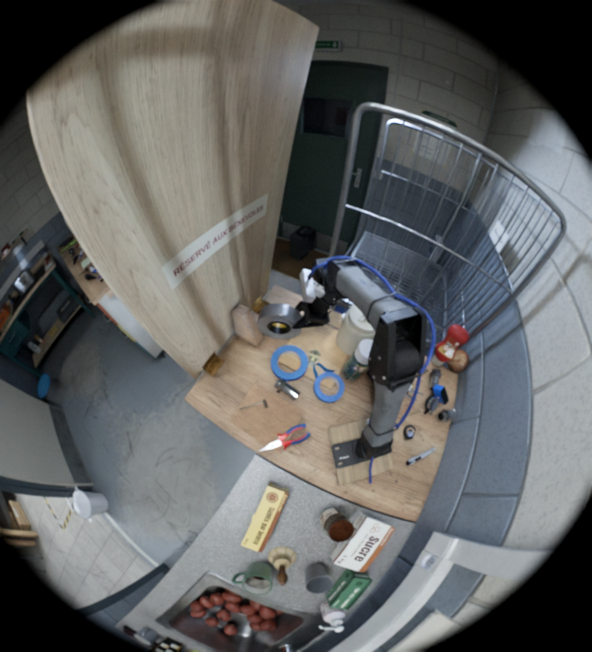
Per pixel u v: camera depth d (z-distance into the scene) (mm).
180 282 339
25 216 803
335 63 684
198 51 67
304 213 2165
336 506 452
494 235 529
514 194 406
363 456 462
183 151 178
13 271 894
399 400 344
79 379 1494
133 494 1016
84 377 1513
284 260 2341
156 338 355
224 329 661
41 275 1120
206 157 215
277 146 320
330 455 539
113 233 170
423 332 290
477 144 196
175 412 1422
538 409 205
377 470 494
